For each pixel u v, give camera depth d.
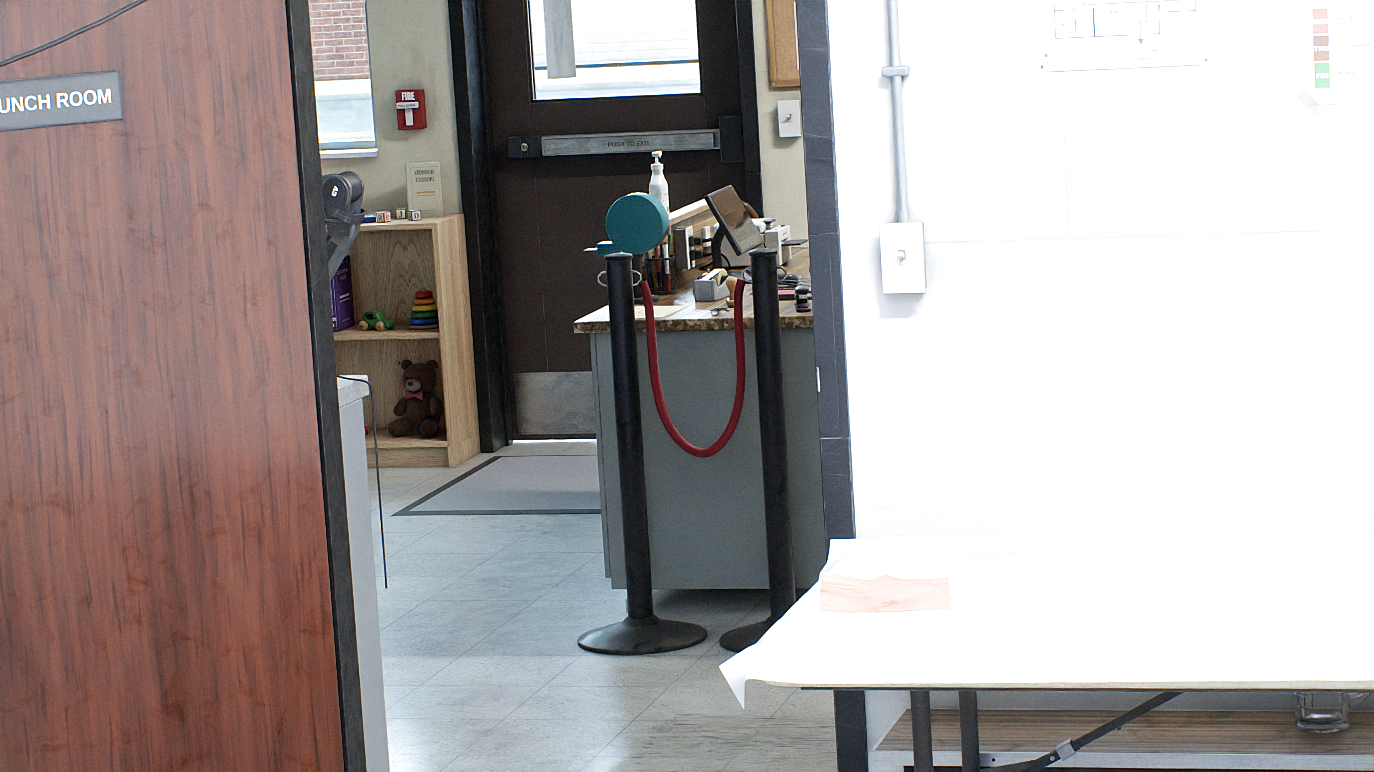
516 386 11.255
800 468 8.324
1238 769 5.221
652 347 8.091
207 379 5.640
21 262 5.417
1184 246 5.398
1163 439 5.456
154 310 5.570
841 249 5.545
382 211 10.899
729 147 10.875
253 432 5.702
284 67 5.681
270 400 5.717
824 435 5.590
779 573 8.075
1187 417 5.440
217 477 5.667
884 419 5.571
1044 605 4.946
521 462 10.863
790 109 10.654
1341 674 4.499
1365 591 4.911
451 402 10.860
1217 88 5.345
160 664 5.630
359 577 6.527
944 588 5.098
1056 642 4.643
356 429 6.528
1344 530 5.403
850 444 5.588
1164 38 5.353
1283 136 5.330
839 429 5.582
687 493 8.410
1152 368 5.442
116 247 5.518
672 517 8.431
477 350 11.080
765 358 8.000
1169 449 5.456
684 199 11.004
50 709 5.513
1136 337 5.441
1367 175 5.306
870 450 5.586
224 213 5.634
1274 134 5.333
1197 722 5.411
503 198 11.164
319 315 5.866
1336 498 5.398
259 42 5.648
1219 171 5.365
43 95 5.412
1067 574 5.152
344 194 6.355
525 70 11.075
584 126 11.053
